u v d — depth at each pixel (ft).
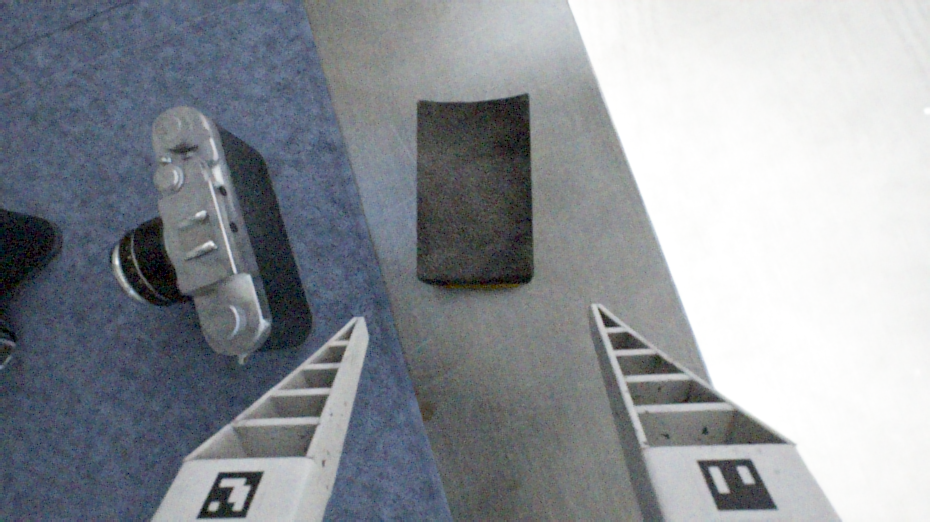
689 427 0.467
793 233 3.701
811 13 3.870
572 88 1.008
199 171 0.814
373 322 0.988
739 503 0.373
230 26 1.108
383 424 0.962
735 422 0.457
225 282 0.792
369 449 0.960
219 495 0.425
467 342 0.976
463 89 1.037
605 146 0.986
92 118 1.125
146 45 1.129
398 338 0.989
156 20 1.133
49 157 1.127
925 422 3.452
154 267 0.839
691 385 0.494
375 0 1.086
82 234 1.092
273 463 0.448
